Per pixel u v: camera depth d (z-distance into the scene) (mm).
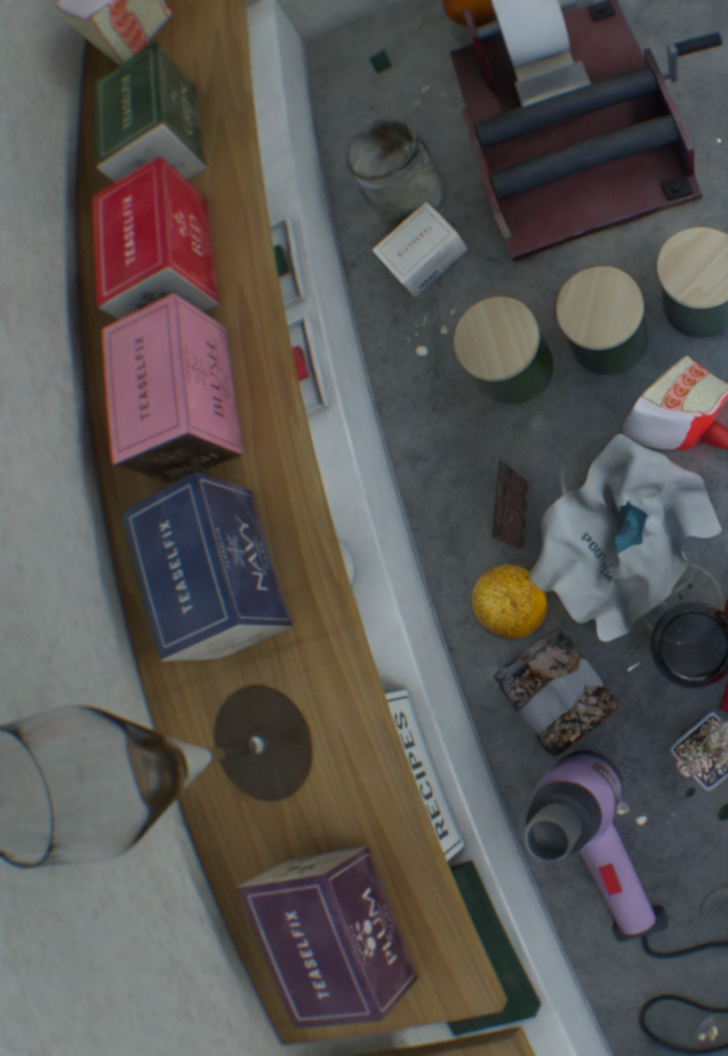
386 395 917
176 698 481
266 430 503
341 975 393
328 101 970
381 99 969
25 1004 256
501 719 871
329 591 490
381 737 479
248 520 478
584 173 937
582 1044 742
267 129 836
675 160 939
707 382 899
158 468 464
